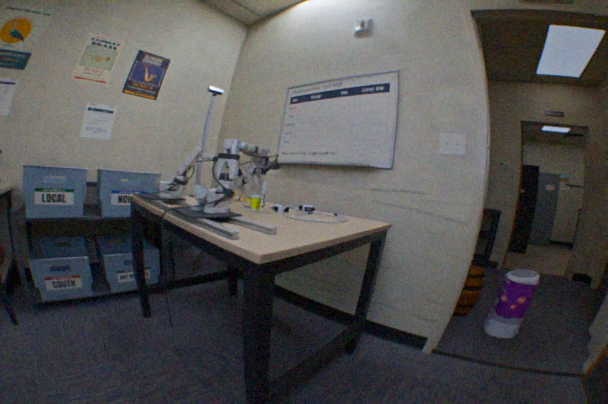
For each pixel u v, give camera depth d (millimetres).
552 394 395
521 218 3102
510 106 2197
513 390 511
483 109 835
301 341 1013
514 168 2220
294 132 1438
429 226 989
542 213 3732
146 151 1490
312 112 1363
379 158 1123
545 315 1099
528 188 3046
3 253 624
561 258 2627
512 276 1029
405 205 1057
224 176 674
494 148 2356
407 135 1055
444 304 903
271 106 1590
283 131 1492
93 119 1127
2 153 665
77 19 749
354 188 1211
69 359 457
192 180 1841
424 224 1002
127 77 1226
